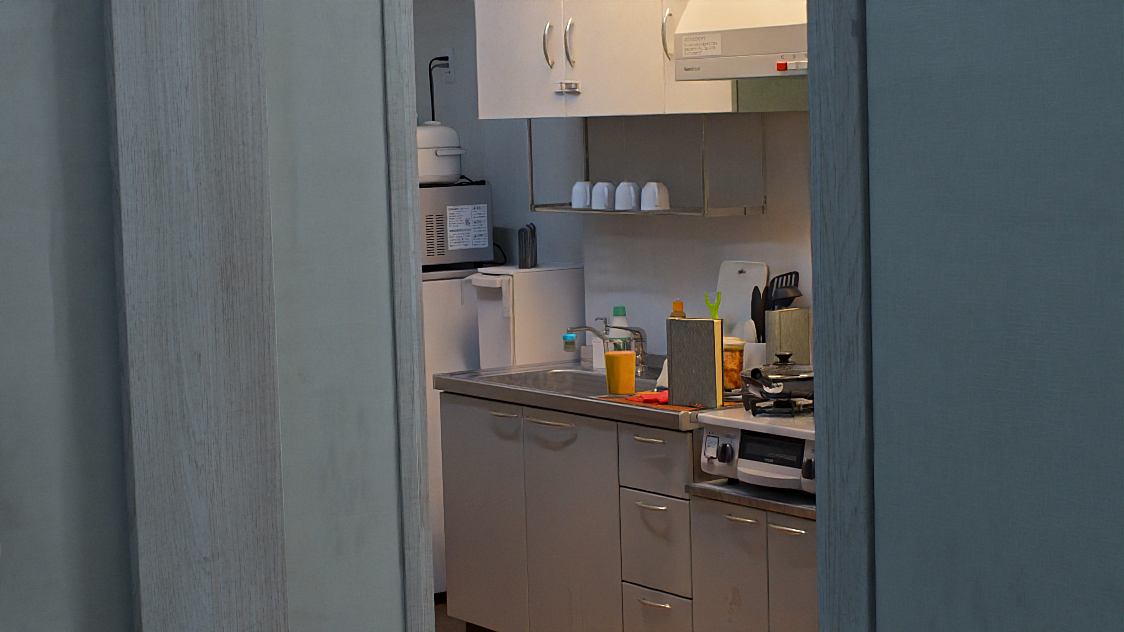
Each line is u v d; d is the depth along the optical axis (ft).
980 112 3.736
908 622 3.988
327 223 7.355
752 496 16.966
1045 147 3.618
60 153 6.804
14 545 6.796
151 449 6.934
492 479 20.192
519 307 21.541
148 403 6.919
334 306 7.390
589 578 18.990
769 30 16.330
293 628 7.376
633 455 18.300
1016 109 3.666
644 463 18.178
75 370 6.876
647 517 18.202
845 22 3.973
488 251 22.828
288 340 7.299
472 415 20.397
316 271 7.343
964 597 3.861
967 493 3.835
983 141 3.736
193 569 7.043
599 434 18.691
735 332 19.583
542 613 19.662
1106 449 3.559
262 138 7.089
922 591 3.950
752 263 19.519
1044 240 3.637
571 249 22.627
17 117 6.717
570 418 19.041
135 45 6.819
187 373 6.989
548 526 19.467
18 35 6.702
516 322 21.531
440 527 22.624
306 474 7.368
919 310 3.900
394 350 7.534
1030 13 3.622
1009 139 3.685
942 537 3.896
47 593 6.868
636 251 21.014
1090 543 3.603
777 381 17.144
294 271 7.295
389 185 7.474
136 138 6.840
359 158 7.409
